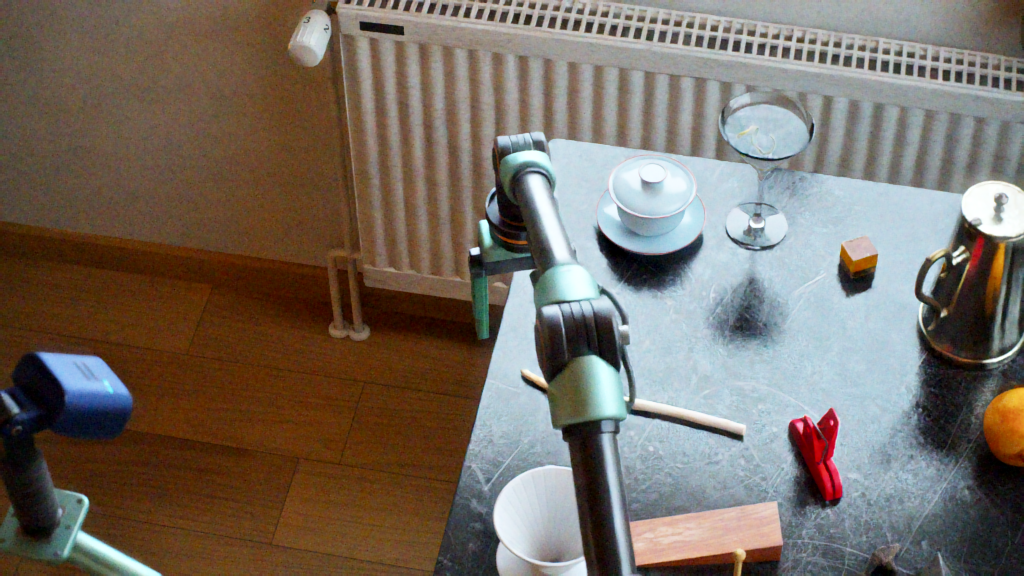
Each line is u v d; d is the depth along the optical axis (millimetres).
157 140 3042
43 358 1423
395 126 2772
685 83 2604
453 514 2048
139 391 3115
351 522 2950
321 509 2966
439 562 2010
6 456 1422
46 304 3236
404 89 2713
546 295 1619
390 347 3168
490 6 2621
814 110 2594
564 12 2634
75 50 2929
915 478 2068
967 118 2548
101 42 2906
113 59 2928
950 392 2141
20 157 3135
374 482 2997
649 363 2174
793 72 2550
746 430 2113
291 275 3200
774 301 2229
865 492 2058
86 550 1514
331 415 3081
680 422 2121
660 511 2047
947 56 2557
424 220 2903
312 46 2598
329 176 3027
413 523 2948
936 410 2126
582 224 2309
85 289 3256
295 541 2929
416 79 2698
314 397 3104
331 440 3050
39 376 1417
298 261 3190
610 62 2601
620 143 2715
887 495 2054
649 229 2255
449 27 2611
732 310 2222
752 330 2202
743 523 2008
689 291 2241
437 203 2869
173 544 2926
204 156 3048
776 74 2559
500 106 2704
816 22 2617
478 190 2837
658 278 2254
